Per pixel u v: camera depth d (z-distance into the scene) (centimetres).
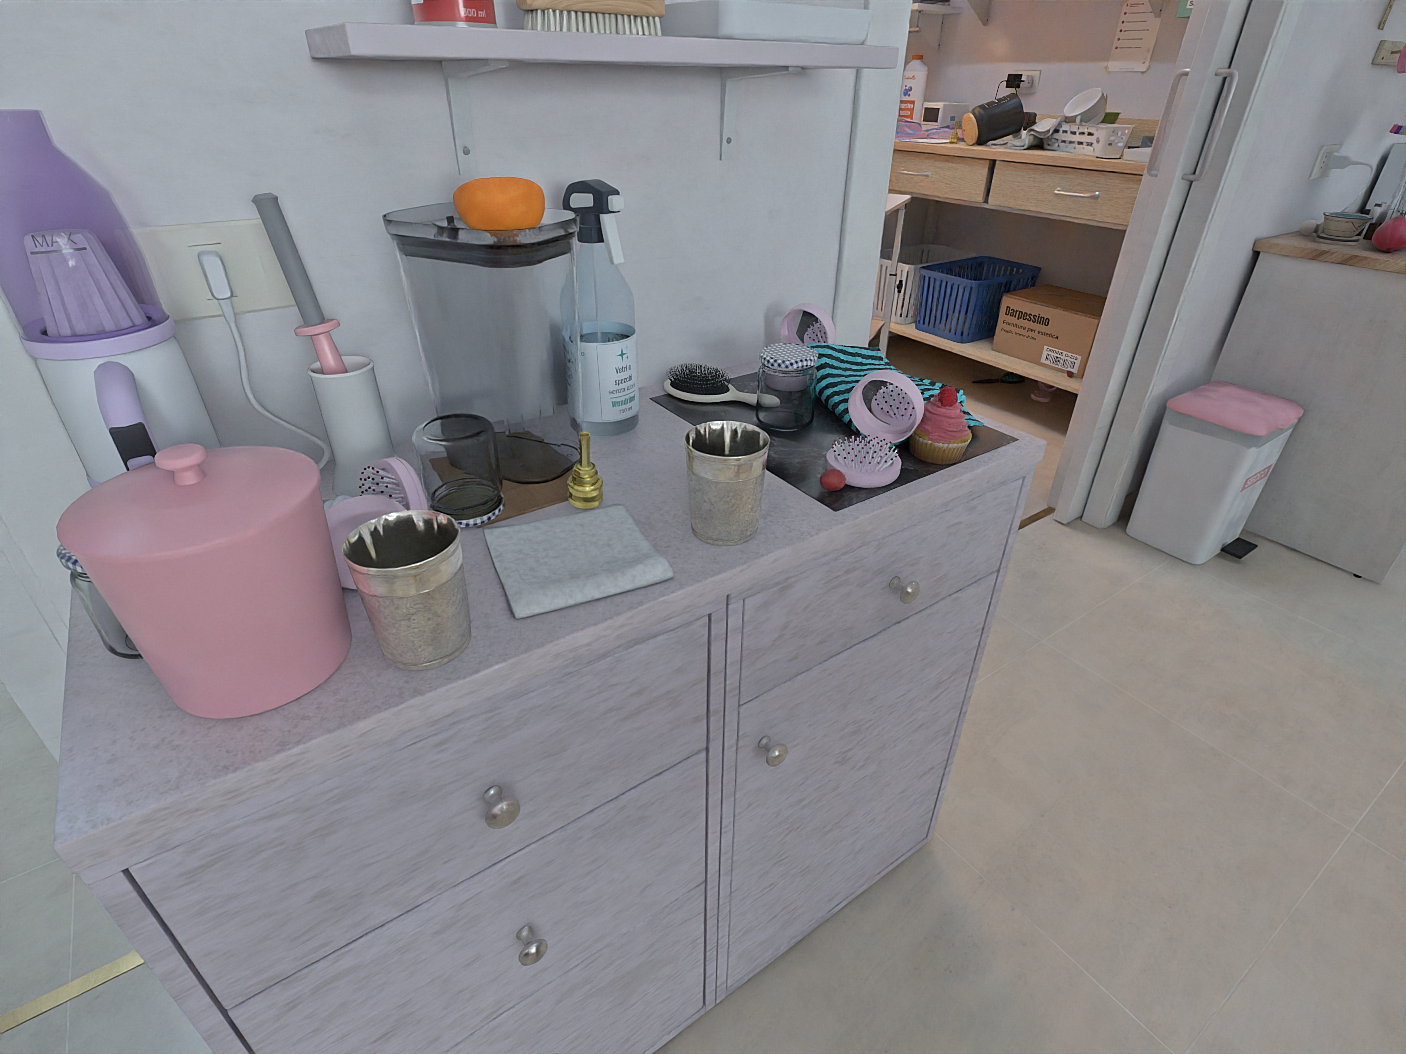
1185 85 154.7
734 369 101.6
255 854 46.3
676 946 85.4
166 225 60.6
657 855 74.2
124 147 57.2
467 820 56.0
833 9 71.0
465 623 50.7
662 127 81.9
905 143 271.9
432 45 53.4
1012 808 128.3
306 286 62.5
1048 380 257.3
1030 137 244.0
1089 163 221.1
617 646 56.9
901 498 70.8
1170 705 149.9
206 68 58.0
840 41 73.7
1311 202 195.7
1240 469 177.4
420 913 57.5
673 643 61.0
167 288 61.9
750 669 69.3
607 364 77.2
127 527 39.1
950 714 102.9
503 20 68.3
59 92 53.9
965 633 93.9
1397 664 161.3
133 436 49.4
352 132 65.4
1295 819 127.0
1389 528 180.9
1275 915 112.3
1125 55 258.5
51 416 60.9
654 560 58.8
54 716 77.6
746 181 91.2
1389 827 125.8
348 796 48.5
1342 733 143.9
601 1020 82.7
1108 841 122.9
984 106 253.0
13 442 60.2
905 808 108.8
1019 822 125.8
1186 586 185.4
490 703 51.9
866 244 106.2
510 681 51.4
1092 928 110.2
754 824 83.4
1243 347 195.0
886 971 104.6
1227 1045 97.0
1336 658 162.7
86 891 113.5
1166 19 245.6
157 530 39.0
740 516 61.6
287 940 50.9
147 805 40.3
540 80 72.5
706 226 90.7
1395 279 166.6
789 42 70.1
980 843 122.3
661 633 59.3
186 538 38.8
